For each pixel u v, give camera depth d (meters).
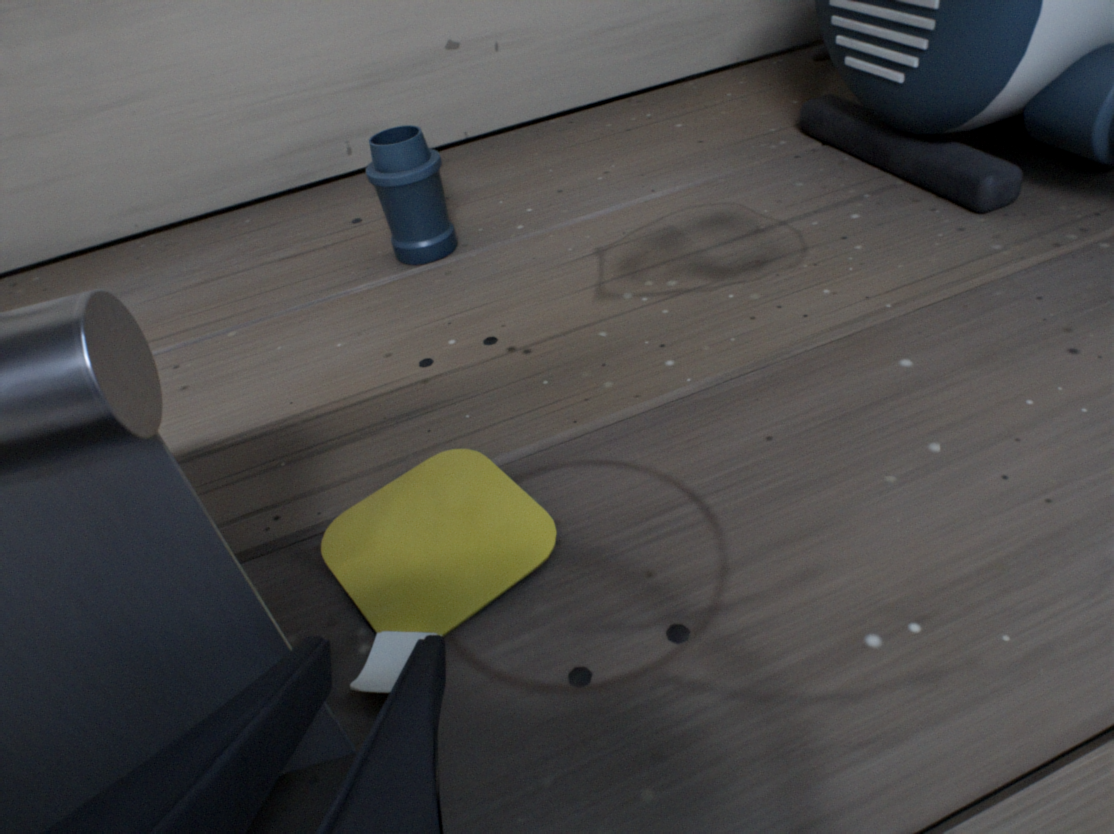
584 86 0.455
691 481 0.215
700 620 0.180
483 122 0.445
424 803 0.085
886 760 0.150
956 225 0.299
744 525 0.200
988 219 0.299
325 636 0.192
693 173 0.369
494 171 0.407
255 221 0.402
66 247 0.401
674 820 0.147
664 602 0.186
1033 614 0.169
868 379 0.237
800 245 0.304
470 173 0.409
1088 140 0.271
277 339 0.307
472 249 0.342
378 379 0.275
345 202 0.404
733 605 0.182
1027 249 0.279
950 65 0.281
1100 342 0.234
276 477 0.242
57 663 0.131
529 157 0.415
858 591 0.180
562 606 0.189
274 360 0.295
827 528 0.196
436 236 0.333
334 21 0.390
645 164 0.385
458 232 0.357
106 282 0.372
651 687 0.169
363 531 0.212
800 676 0.166
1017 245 0.282
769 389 0.240
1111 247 0.272
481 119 0.444
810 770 0.151
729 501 0.207
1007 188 0.295
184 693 0.143
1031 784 0.143
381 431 0.252
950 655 0.165
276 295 0.336
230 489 0.241
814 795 0.147
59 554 0.118
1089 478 0.195
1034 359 0.233
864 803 0.145
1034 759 0.147
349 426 0.257
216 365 0.299
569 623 0.185
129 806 0.083
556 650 0.180
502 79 0.436
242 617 0.135
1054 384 0.223
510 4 0.416
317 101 0.407
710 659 0.172
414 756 0.095
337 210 0.398
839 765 0.151
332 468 0.241
